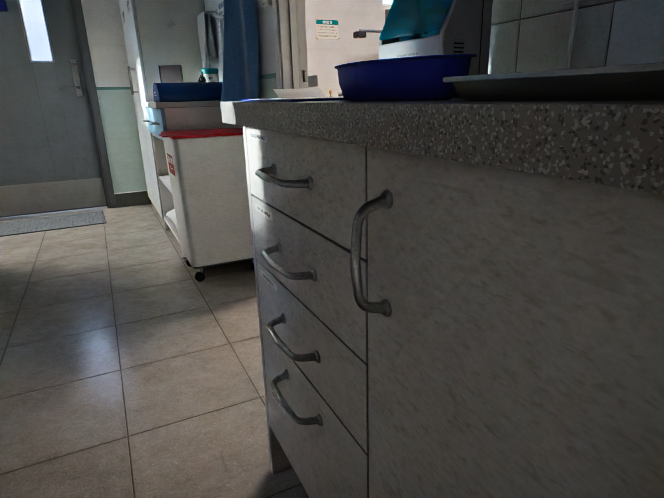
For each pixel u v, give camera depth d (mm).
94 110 4016
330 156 626
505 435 405
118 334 1976
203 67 3139
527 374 371
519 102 320
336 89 4909
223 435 1370
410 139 393
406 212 486
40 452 1326
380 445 626
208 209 2385
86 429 1412
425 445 524
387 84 511
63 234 3480
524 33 960
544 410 361
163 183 3170
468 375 437
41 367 1748
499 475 420
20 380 1671
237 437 1360
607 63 818
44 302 2312
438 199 436
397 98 515
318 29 4665
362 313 613
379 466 639
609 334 302
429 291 472
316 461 881
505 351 389
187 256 2527
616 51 802
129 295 2366
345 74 577
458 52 833
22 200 4034
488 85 382
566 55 885
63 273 2694
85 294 2393
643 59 765
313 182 691
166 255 2953
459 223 415
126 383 1634
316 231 723
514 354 380
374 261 563
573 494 349
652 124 221
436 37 823
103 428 1414
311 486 934
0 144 3869
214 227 2425
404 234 496
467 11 822
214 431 1387
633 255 280
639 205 273
